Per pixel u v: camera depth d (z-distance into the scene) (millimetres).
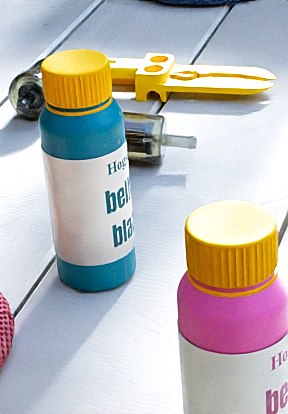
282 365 374
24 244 573
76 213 505
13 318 505
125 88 736
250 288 358
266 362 368
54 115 489
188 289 367
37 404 460
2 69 778
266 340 364
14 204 610
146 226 578
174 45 795
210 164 633
